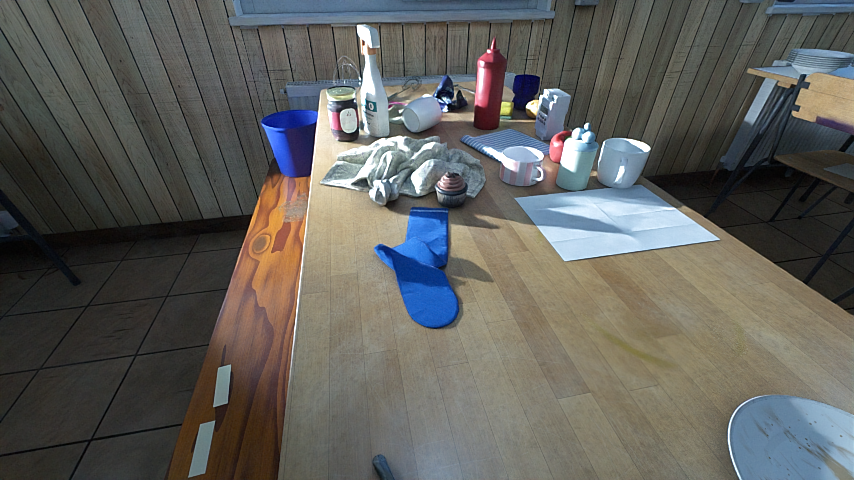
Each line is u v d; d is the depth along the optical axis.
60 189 1.678
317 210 0.720
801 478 0.333
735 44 1.880
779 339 0.466
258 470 0.599
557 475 0.340
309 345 0.460
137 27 1.389
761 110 2.036
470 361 0.440
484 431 0.373
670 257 0.600
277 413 0.677
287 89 1.520
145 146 1.639
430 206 0.732
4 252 1.795
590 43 1.740
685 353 0.449
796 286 0.544
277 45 1.507
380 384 0.416
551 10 1.625
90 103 1.504
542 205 0.732
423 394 0.406
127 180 1.710
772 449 0.352
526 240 0.639
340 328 0.481
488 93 1.021
